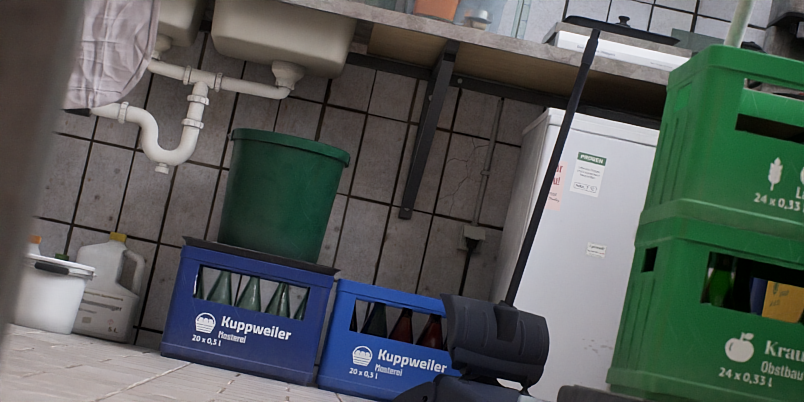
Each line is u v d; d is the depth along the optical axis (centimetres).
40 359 303.0
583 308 448.4
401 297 455.5
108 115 476.9
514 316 383.8
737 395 242.5
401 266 506.6
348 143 508.5
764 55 246.4
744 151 245.5
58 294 456.3
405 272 506.6
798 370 243.6
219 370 436.7
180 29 462.3
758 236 244.4
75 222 502.2
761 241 244.4
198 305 450.8
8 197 71.0
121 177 503.9
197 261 451.6
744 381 243.0
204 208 504.6
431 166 509.4
